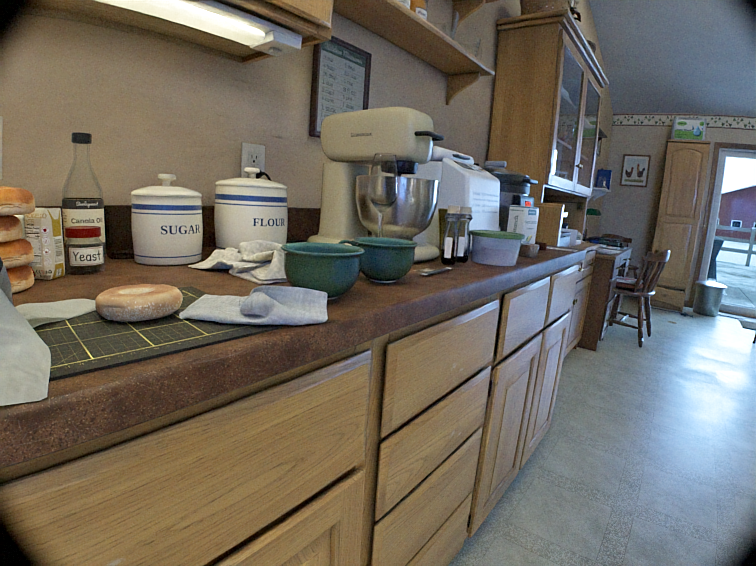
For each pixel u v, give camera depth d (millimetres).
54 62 637
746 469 1531
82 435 253
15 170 627
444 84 1680
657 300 4588
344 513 546
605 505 1369
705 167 4107
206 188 939
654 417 2022
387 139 875
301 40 756
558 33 1801
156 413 296
